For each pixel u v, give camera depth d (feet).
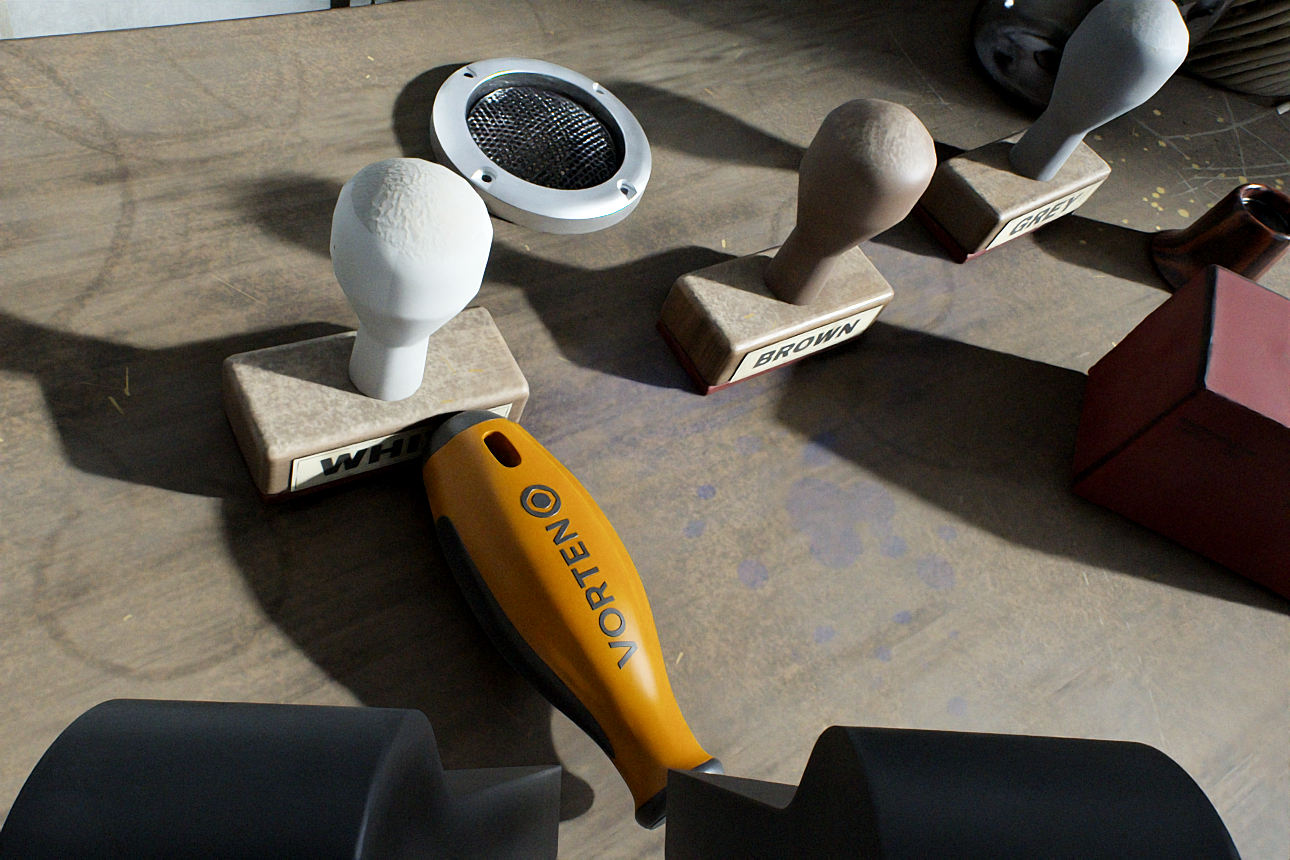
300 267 0.909
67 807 0.205
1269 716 0.944
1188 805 0.212
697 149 1.145
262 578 0.753
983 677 0.882
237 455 0.798
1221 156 1.422
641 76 1.184
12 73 0.933
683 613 0.833
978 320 1.123
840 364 1.032
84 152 0.910
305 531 0.781
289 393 0.755
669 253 1.048
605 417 0.915
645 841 0.730
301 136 0.990
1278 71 1.465
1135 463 0.968
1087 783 0.214
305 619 0.746
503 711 0.750
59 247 0.853
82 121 0.927
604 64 1.177
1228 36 1.440
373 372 0.751
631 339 0.972
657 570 0.847
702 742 0.780
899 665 0.864
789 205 1.139
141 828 0.203
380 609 0.764
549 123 1.054
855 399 1.012
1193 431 0.924
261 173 0.952
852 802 0.219
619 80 1.169
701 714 0.791
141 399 0.802
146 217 0.892
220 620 0.730
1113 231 1.273
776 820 0.275
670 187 1.100
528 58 1.108
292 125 0.994
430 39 1.115
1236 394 0.898
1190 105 1.471
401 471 0.830
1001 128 1.326
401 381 0.760
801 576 0.884
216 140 0.958
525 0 1.195
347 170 0.984
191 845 0.202
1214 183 1.384
